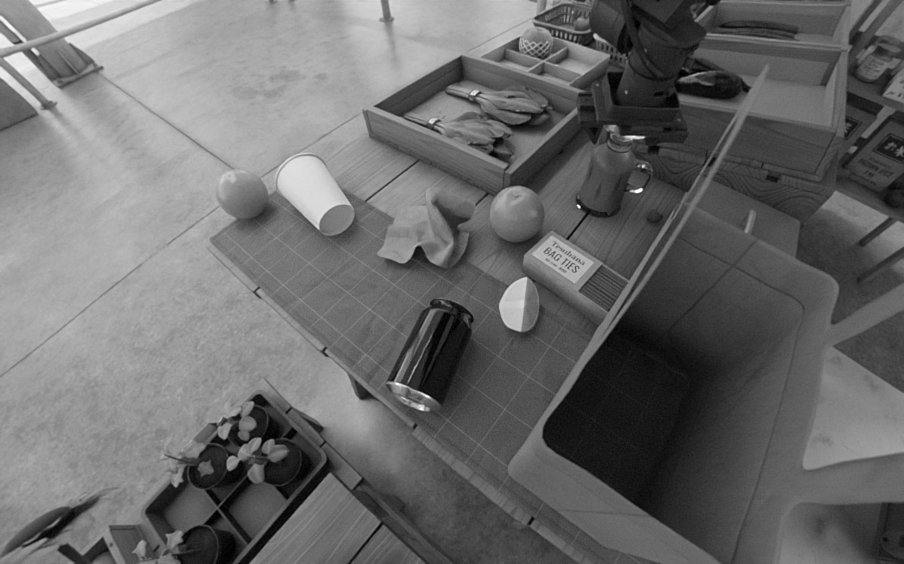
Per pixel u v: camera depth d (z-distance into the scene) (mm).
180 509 642
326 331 451
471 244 525
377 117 621
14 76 2153
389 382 355
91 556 549
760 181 488
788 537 344
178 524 627
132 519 630
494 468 362
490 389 407
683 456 300
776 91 602
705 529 203
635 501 338
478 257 512
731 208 458
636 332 409
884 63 881
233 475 651
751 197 514
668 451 339
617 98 400
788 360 229
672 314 351
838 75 495
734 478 209
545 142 563
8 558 164
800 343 225
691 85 619
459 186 595
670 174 578
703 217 258
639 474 353
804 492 147
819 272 225
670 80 348
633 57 345
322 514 490
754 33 757
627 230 536
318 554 462
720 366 346
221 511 621
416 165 627
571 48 829
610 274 451
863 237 1406
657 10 283
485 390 407
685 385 404
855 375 442
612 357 425
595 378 411
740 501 189
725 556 172
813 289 236
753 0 822
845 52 540
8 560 162
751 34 759
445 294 478
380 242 529
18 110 2219
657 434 374
